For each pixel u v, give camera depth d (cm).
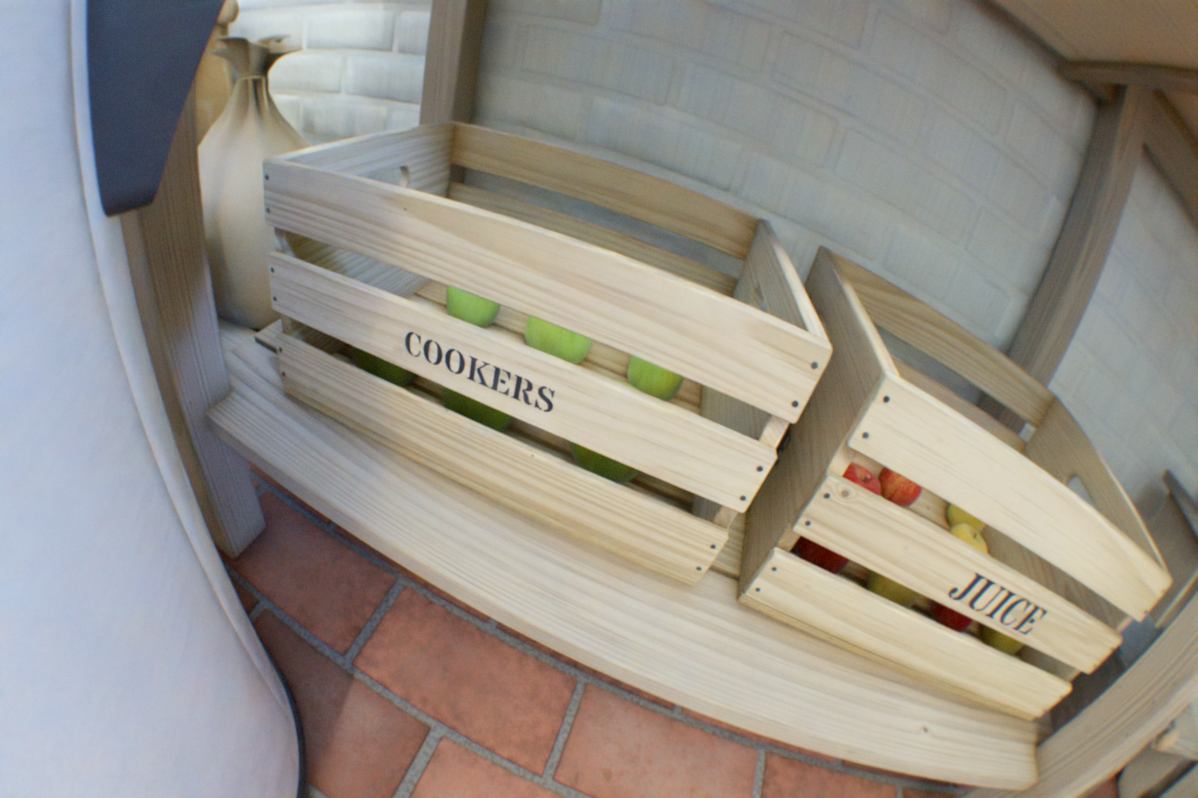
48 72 6.5
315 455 36.4
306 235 31.1
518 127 63.6
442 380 32.4
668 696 27.4
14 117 5.7
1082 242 28.6
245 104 56.9
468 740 38.3
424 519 33.9
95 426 10.8
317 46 68.6
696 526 30.0
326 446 37.4
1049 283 35.3
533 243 25.3
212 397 37.4
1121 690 11.7
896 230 47.5
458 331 29.9
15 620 6.8
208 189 56.2
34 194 7.1
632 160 59.5
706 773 37.6
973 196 40.0
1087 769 11.6
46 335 8.3
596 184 49.8
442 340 30.8
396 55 64.9
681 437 27.3
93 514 10.5
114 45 8.9
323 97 73.4
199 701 16.4
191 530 19.0
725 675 27.6
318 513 54.4
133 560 12.6
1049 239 35.2
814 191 50.6
